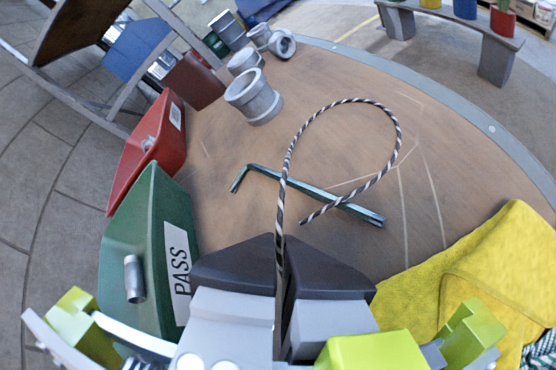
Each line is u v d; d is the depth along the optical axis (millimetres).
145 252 288
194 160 315
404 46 1171
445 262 88
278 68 299
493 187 90
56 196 306
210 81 339
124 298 237
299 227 164
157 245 157
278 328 134
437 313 80
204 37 3223
